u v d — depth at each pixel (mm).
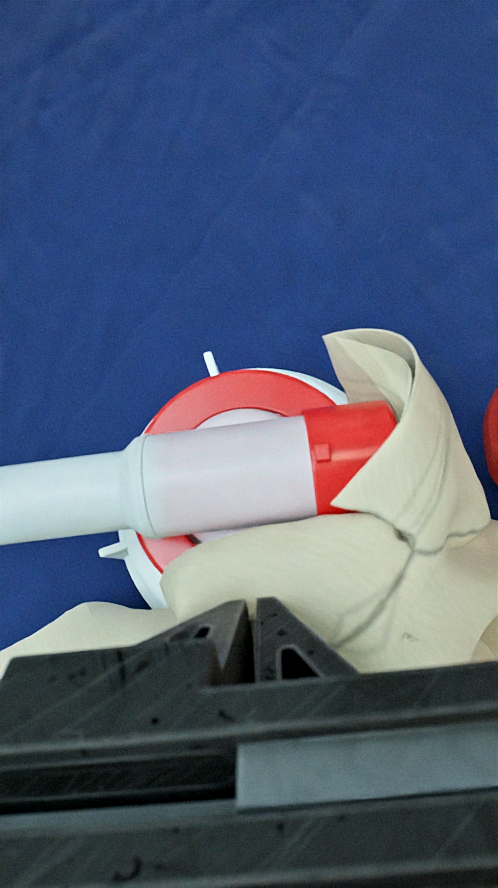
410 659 142
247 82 298
